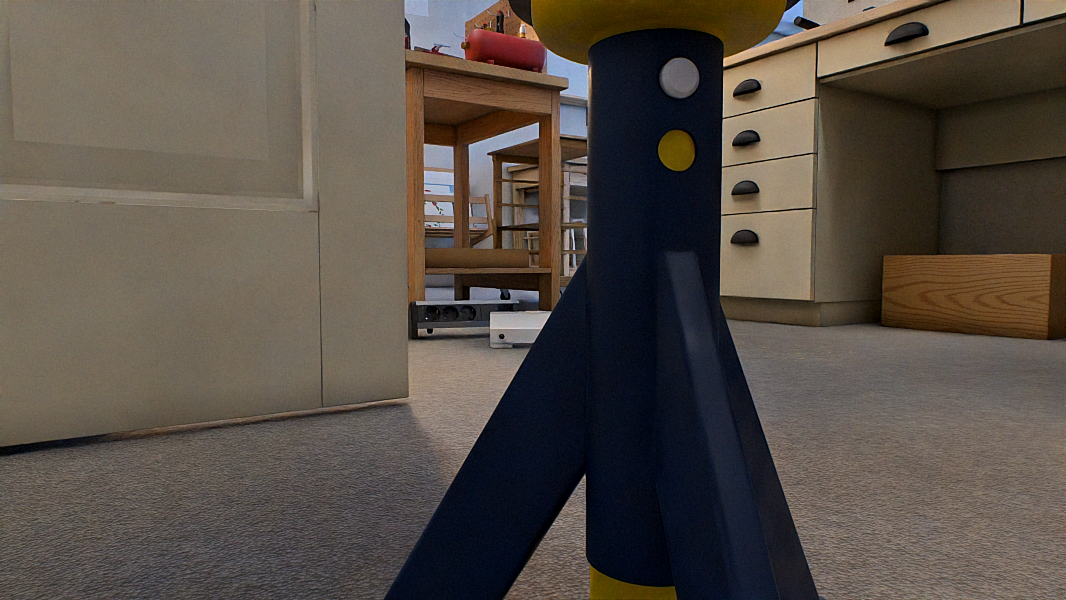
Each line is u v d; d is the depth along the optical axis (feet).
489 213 14.869
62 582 1.255
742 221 6.645
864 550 1.395
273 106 2.463
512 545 0.913
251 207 2.427
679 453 0.719
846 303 6.374
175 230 2.291
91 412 2.180
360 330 2.673
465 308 5.379
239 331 2.421
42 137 2.082
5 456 2.068
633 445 0.792
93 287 2.167
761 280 6.474
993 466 1.967
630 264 0.782
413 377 3.482
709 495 0.651
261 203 2.452
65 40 2.102
